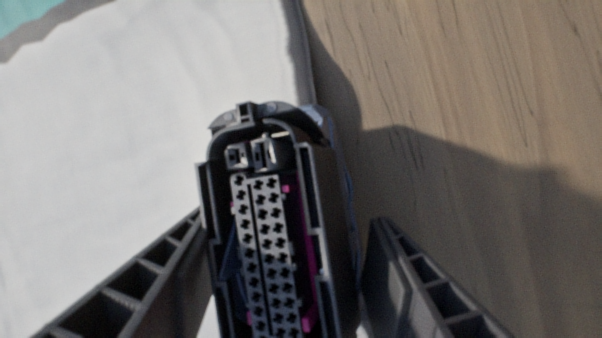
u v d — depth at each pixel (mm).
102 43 144
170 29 136
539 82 100
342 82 117
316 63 120
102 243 147
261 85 119
